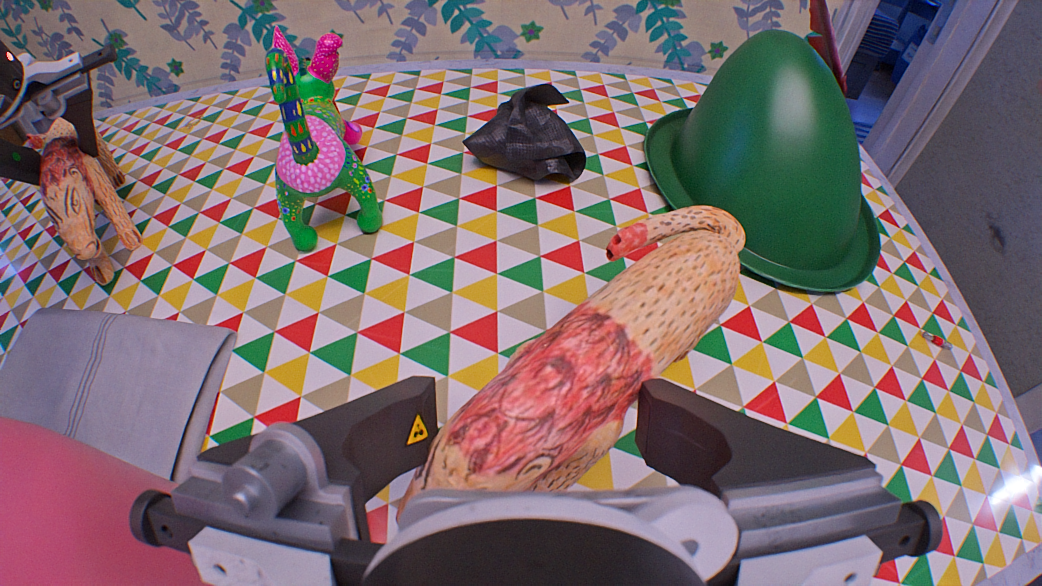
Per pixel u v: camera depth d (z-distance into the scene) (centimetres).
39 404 19.2
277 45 25.8
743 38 45.4
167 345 22.3
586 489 21.4
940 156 94.8
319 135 23.2
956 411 24.2
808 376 25.8
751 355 26.6
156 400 20.8
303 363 24.5
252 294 27.0
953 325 29.0
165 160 35.6
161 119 40.4
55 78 16.9
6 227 29.5
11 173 19.0
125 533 7.7
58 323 22.2
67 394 19.7
